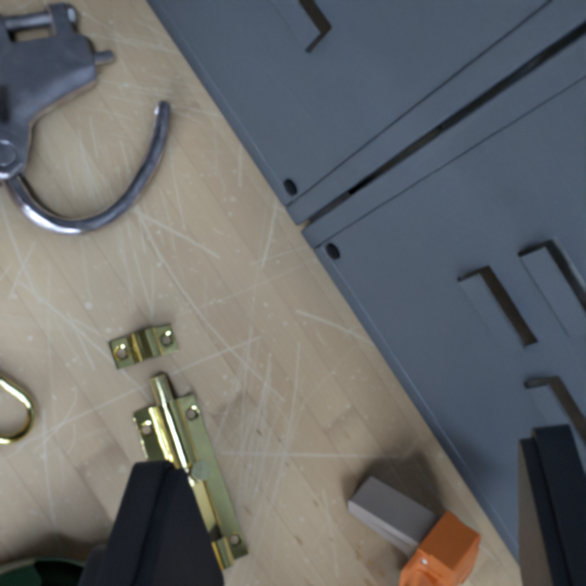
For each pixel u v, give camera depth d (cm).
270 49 33.5
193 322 36.3
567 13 21.9
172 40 39.1
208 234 37.6
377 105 30.3
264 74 34.8
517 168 26.6
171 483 11.2
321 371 38.4
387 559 37.4
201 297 36.7
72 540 31.9
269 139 37.2
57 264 34.3
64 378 33.3
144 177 35.8
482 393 34.9
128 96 37.6
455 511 39.6
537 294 29.0
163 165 37.5
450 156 28.7
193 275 36.8
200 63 38.3
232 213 38.4
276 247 38.9
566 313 27.5
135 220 36.3
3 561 30.6
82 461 32.8
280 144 36.7
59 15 35.6
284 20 31.8
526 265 27.9
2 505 31.1
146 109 37.8
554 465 9.9
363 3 27.9
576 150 24.3
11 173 33.0
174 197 37.4
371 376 39.4
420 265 33.5
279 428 36.8
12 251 33.7
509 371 32.6
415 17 26.4
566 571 8.7
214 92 38.6
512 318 43.0
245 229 38.5
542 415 32.4
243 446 35.9
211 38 36.4
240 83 36.6
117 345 34.5
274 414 36.9
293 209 38.8
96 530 32.4
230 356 36.7
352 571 36.6
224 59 36.5
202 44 37.2
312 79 32.4
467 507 39.9
